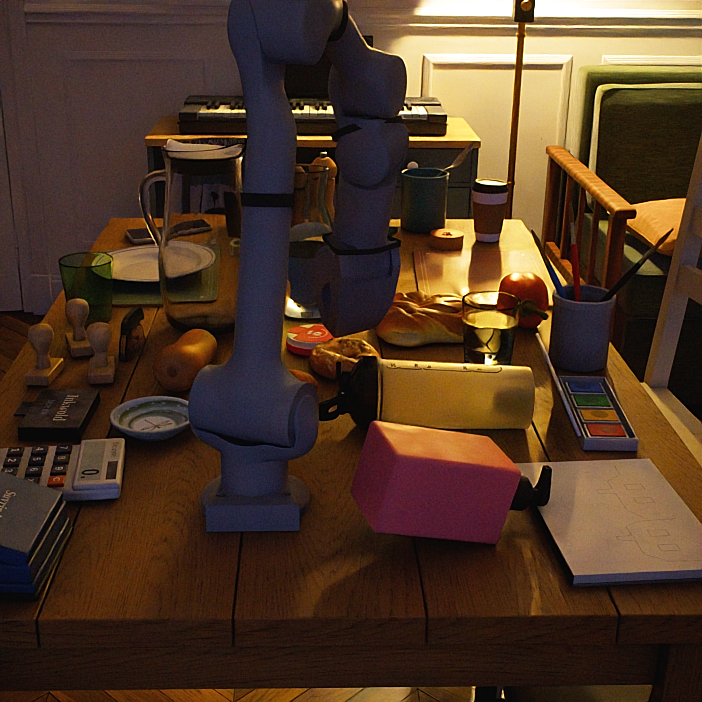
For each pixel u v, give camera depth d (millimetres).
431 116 3187
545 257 1311
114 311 1570
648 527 994
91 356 1400
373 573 939
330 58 1068
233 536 994
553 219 3584
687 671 965
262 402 976
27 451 1114
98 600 897
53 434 1170
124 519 1020
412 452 933
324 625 881
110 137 3554
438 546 982
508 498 967
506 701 1239
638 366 2917
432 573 940
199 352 1309
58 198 3631
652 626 891
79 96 3501
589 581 923
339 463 1131
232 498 1005
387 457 936
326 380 1339
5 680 971
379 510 936
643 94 3234
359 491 982
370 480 963
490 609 891
